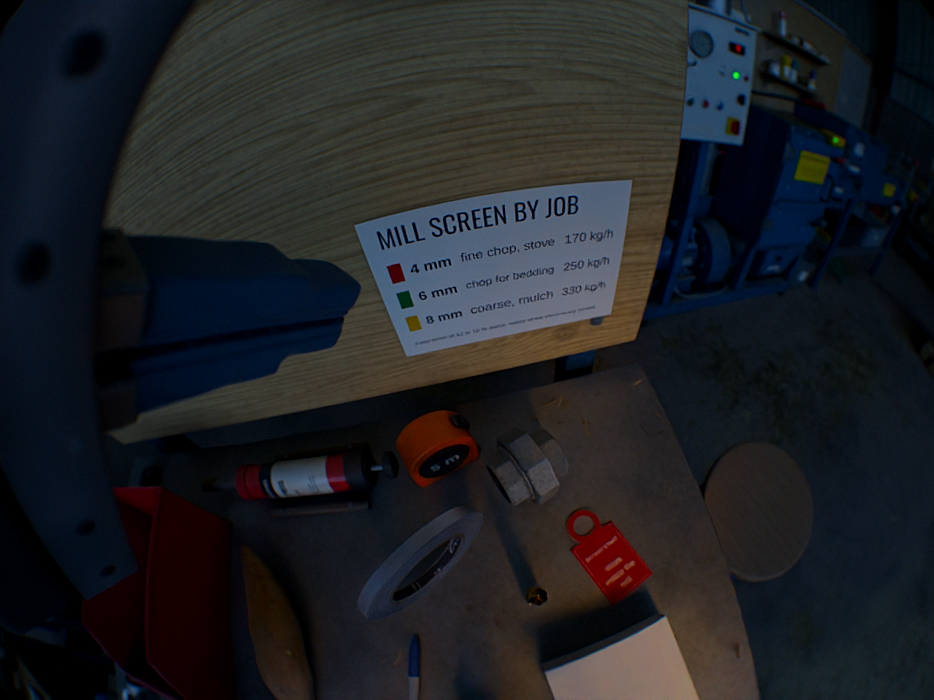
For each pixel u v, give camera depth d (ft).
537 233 0.835
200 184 0.549
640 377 1.303
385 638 0.821
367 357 1.085
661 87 0.544
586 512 1.011
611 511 1.003
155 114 0.383
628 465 1.090
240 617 0.844
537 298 1.007
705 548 0.848
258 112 0.480
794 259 4.483
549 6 0.409
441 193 0.719
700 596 0.753
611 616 0.788
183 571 0.734
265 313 0.230
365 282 0.868
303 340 0.300
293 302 0.252
